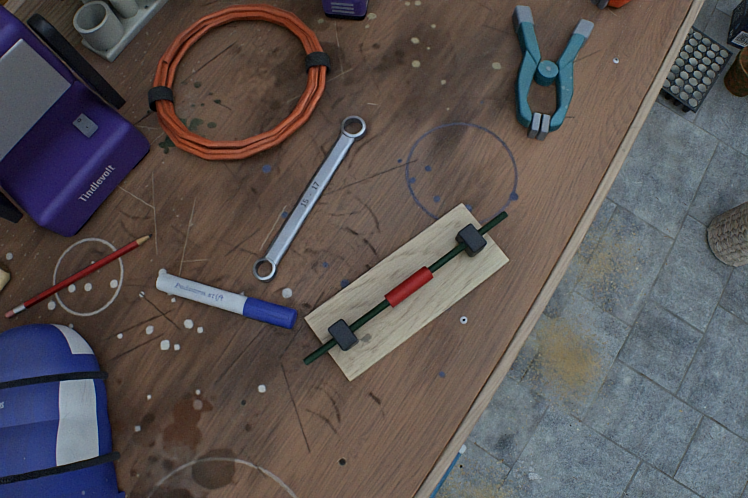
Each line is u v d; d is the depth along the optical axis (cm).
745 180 142.2
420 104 50.6
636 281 135.5
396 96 50.9
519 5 51.3
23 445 35.3
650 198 141.4
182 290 44.6
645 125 147.4
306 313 45.6
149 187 49.1
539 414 127.4
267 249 47.2
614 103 50.3
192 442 42.9
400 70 51.7
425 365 44.2
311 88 49.0
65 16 50.2
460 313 45.3
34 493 33.9
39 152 43.7
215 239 47.6
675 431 124.9
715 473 121.7
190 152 48.3
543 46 52.2
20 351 39.7
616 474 122.7
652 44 52.1
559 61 49.4
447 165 48.9
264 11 51.6
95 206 46.9
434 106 50.5
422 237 45.9
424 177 48.6
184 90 51.8
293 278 46.5
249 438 42.9
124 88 52.2
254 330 45.3
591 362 130.2
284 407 43.6
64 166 43.2
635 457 123.6
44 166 43.3
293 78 51.8
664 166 143.9
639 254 137.4
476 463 124.7
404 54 52.2
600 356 130.7
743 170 143.1
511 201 47.8
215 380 44.3
